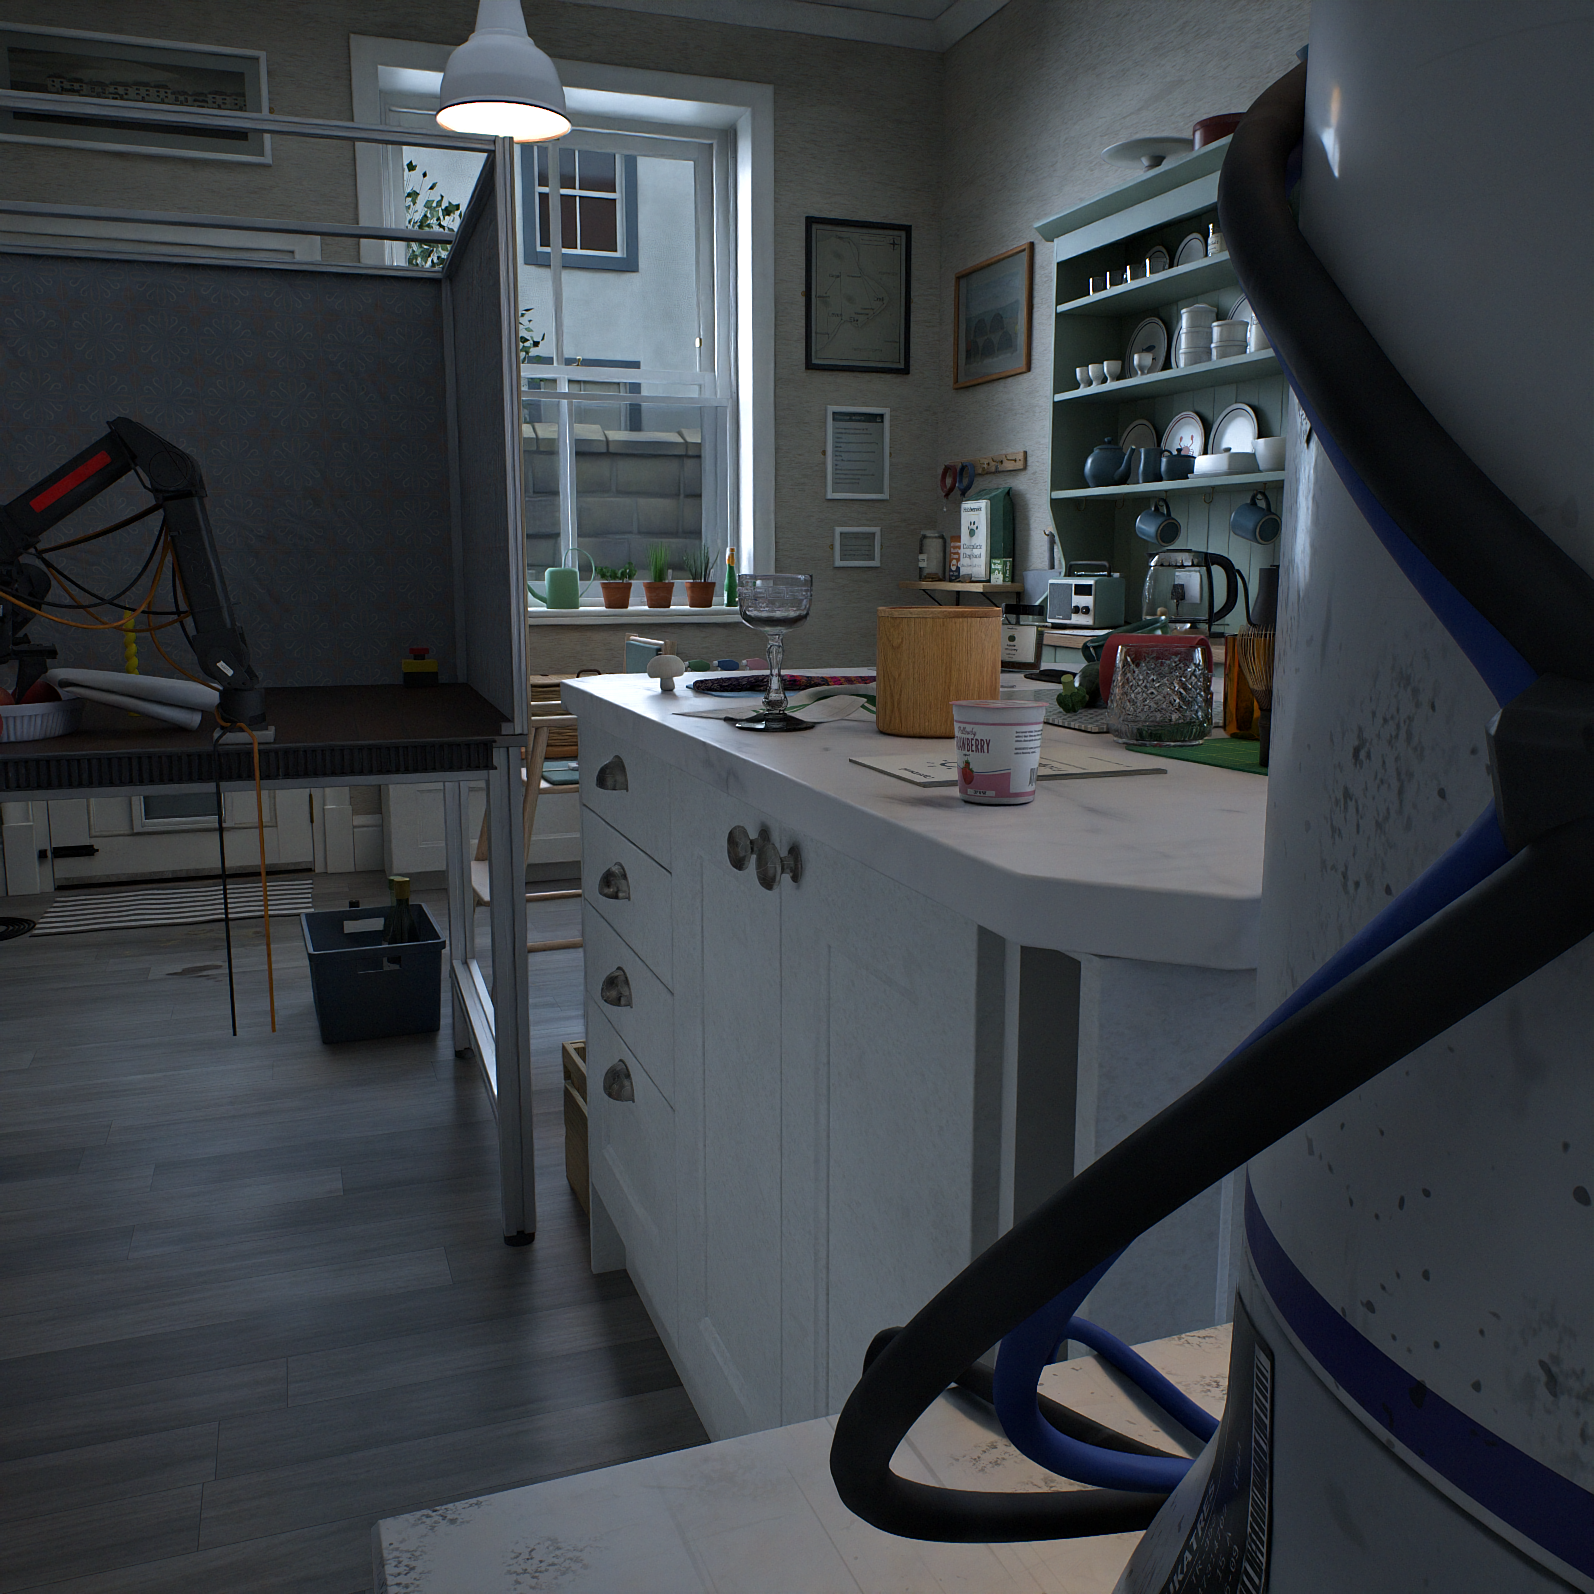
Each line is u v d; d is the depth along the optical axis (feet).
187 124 6.103
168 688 6.878
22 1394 6.057
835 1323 3.860
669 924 5.230
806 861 3.787
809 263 17.001
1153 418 13.377
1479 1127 0.385
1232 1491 0.541
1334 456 0.399
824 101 16.830
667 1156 5.464
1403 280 0.400
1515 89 0.355
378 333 9.398
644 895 5.582
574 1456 5.639
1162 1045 2.489
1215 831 2.863
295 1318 6.666
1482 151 0.366
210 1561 5.046
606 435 17.125
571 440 16.971
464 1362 6.301
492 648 8.237
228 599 6.586
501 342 6.612
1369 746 0.423
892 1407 0.472
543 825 15.576
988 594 16.941
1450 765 0.387
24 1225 7.599
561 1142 8.687
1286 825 0.490
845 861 3.518
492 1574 0.863
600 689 6.035
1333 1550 0.454
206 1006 11.339
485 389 7.897
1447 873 0.337
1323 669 0.452
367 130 6.304
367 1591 4.900
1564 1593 0.371
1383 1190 0.423
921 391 17.817
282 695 8.940
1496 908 0.313
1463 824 0.384
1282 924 0.493
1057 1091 2.909
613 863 6.094
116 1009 11.262
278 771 6.510
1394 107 0.402
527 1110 7.265
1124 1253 2.531
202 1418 5.888
